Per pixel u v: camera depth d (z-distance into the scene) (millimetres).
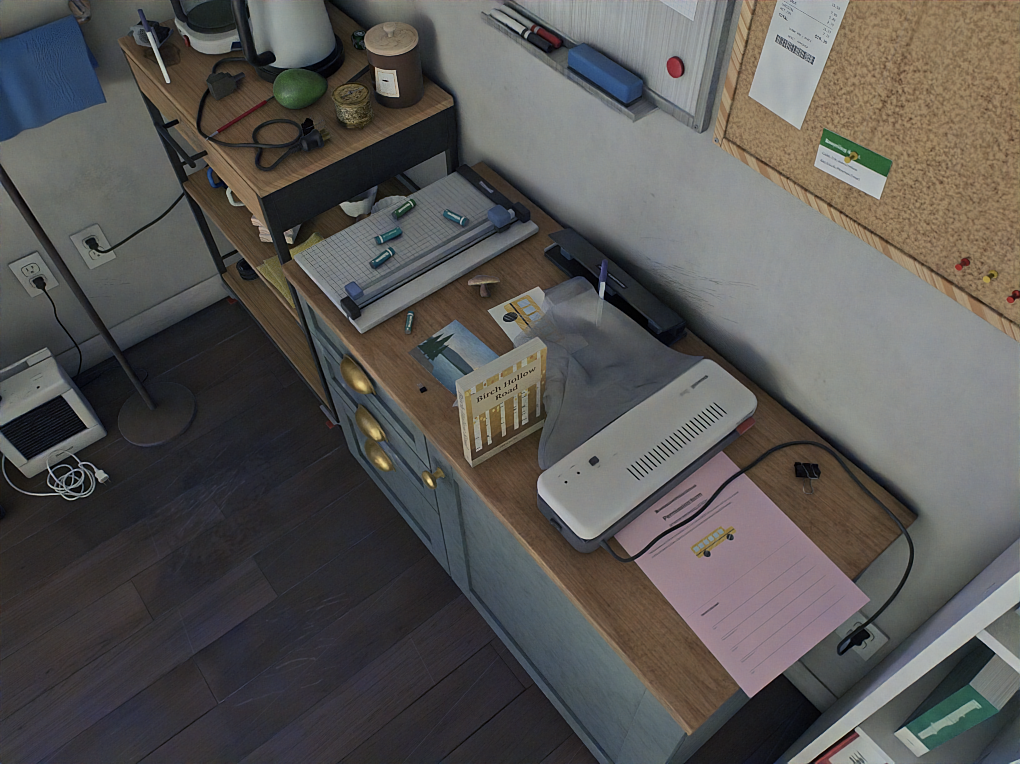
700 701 986
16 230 1882
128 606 1838
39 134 1779
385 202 1838
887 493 1149
